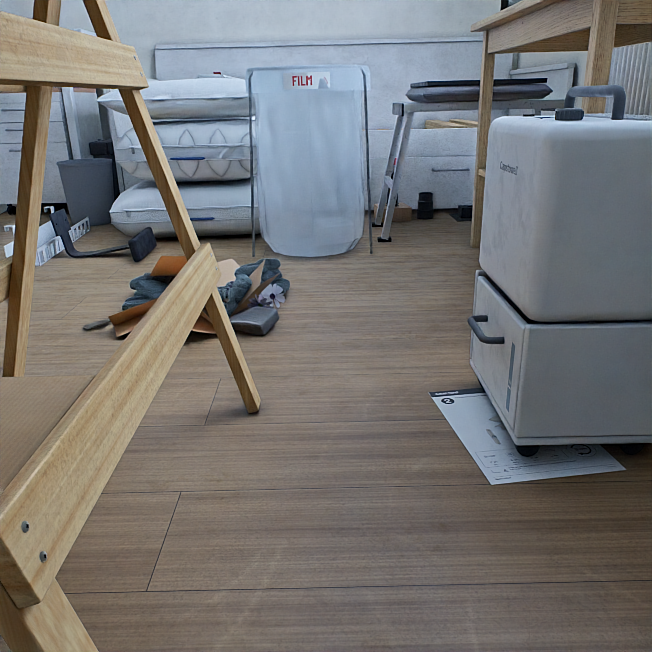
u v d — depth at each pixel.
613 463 0.917
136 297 1.660
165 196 0.953
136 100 0.904
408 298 1.686
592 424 0.889
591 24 1.206
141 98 0.932
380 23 3.410
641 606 0.664
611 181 0.767
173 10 3.382
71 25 3.406
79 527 0.426
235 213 2.386
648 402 0.877
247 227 2.419
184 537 0.787
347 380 1.209
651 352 0.849
